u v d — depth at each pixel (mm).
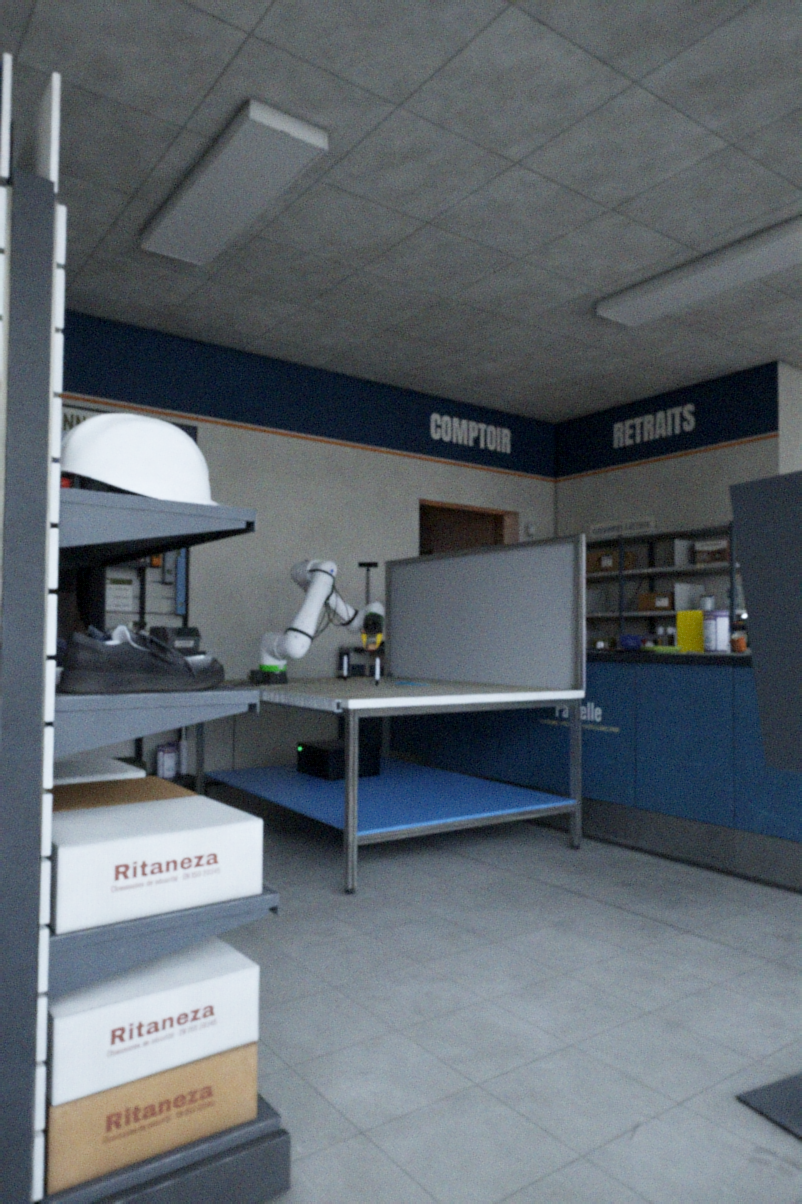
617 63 2764
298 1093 1727
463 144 3222
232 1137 1369
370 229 3894
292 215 3771
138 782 1784
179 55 2742
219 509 1385
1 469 1183
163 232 3799
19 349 1184
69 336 4879
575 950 2540
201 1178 1315
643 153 3272
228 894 1393
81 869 1249
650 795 3694
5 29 2631
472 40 2663
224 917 1374
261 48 2707
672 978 2334
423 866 3472
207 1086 1364
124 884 1287
